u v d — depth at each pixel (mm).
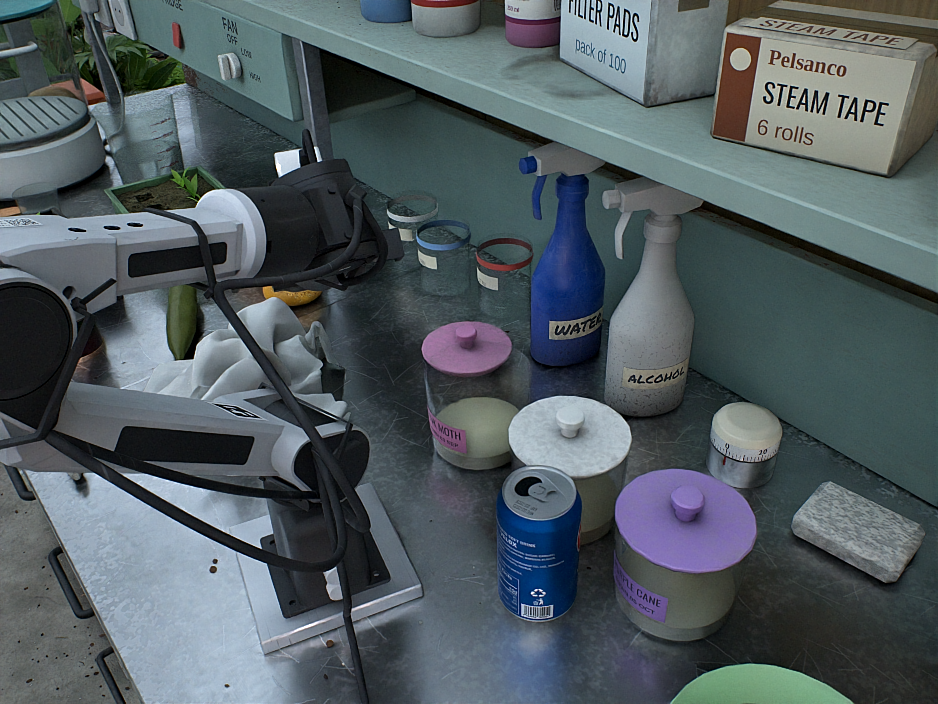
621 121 655
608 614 676
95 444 456
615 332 830
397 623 676
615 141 636
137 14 1379
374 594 681
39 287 380
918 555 714
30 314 379
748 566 711
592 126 651
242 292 1111
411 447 849
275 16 997
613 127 645
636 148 622
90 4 1482
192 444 516
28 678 1654
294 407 450
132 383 954
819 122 562
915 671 625
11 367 380
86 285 420
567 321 914
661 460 821
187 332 993
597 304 923
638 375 841
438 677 635
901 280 767
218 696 628
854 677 623
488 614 680
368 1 919
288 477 590
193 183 1253
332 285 633
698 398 897
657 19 636
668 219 765
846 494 739
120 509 791
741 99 589
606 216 955
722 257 843
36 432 395
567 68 771
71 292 442
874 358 749
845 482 788
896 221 503
